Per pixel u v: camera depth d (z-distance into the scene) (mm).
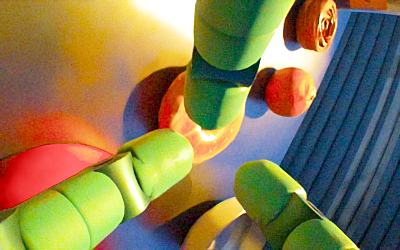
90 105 142
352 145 1195
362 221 1022
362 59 1322
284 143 348
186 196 234
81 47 127
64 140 138
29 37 108
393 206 957
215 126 73
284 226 63
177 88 155
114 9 132
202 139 182
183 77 158
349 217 1073
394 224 922
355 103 1263
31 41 110
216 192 268
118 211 54
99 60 137
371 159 1103
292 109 241
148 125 175
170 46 166
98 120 148
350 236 1030
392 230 917
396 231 901
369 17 1389
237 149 268
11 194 98
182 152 74
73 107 135
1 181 102
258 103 265
